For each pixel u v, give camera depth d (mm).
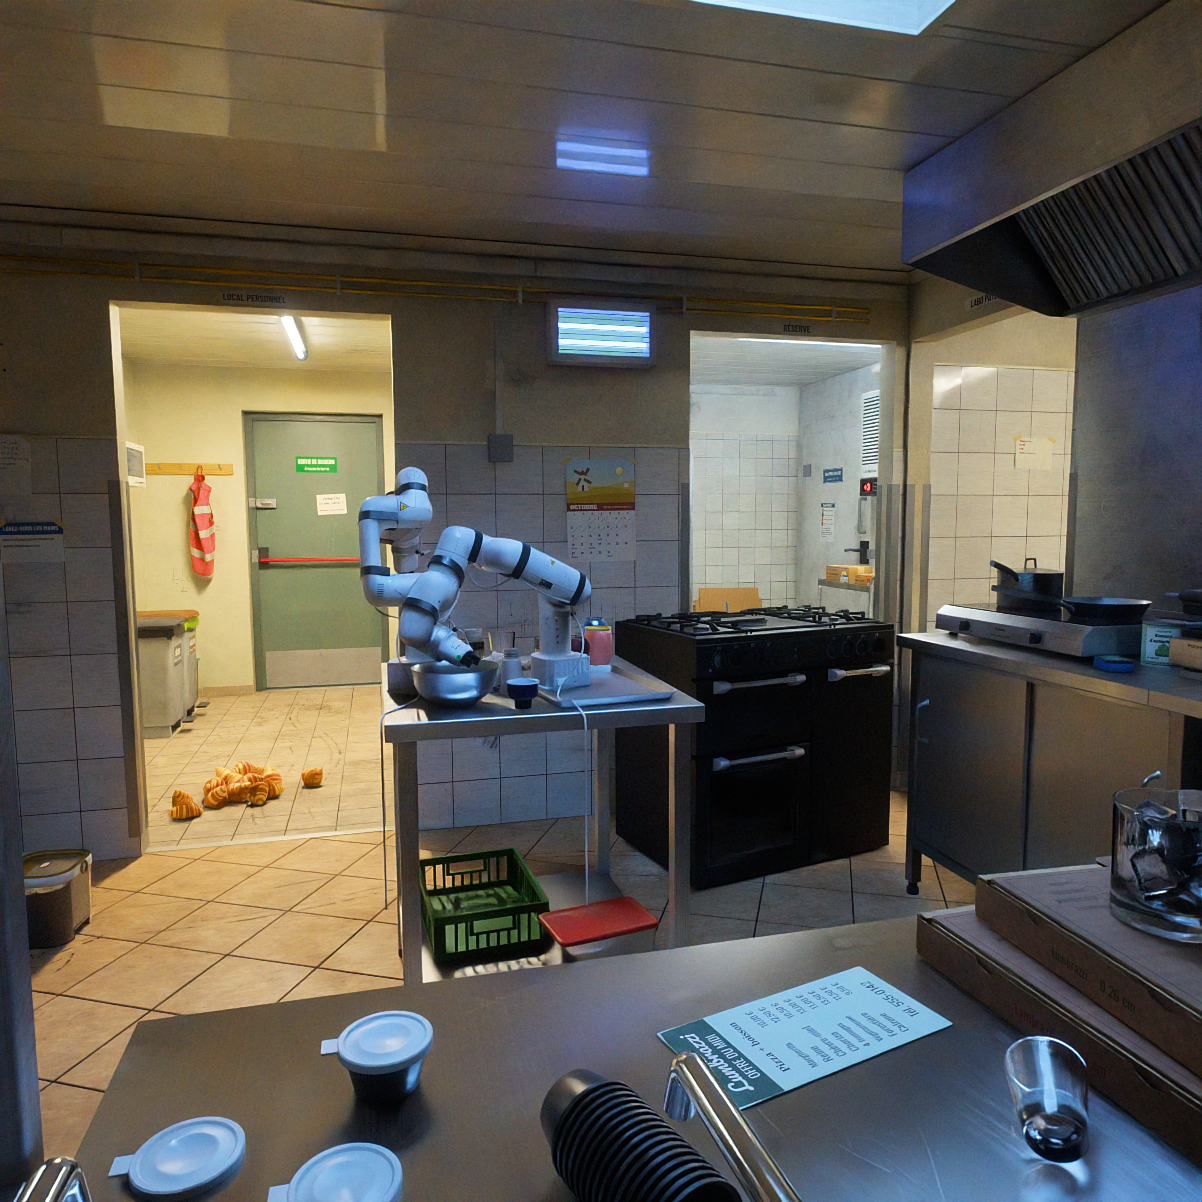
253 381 6304
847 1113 578
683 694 2058
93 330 3165
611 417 3678
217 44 2024
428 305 3450
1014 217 2917
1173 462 2692
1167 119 1879
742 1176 200
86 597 3238
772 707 3093
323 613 6724
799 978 748
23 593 3184
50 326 3130
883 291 3899
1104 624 2380
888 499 4070
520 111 2364
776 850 3157
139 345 5476
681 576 3818
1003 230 2911
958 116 2408
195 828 3679
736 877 3085
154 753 4873
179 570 6297
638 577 3771
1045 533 4276
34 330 3119
